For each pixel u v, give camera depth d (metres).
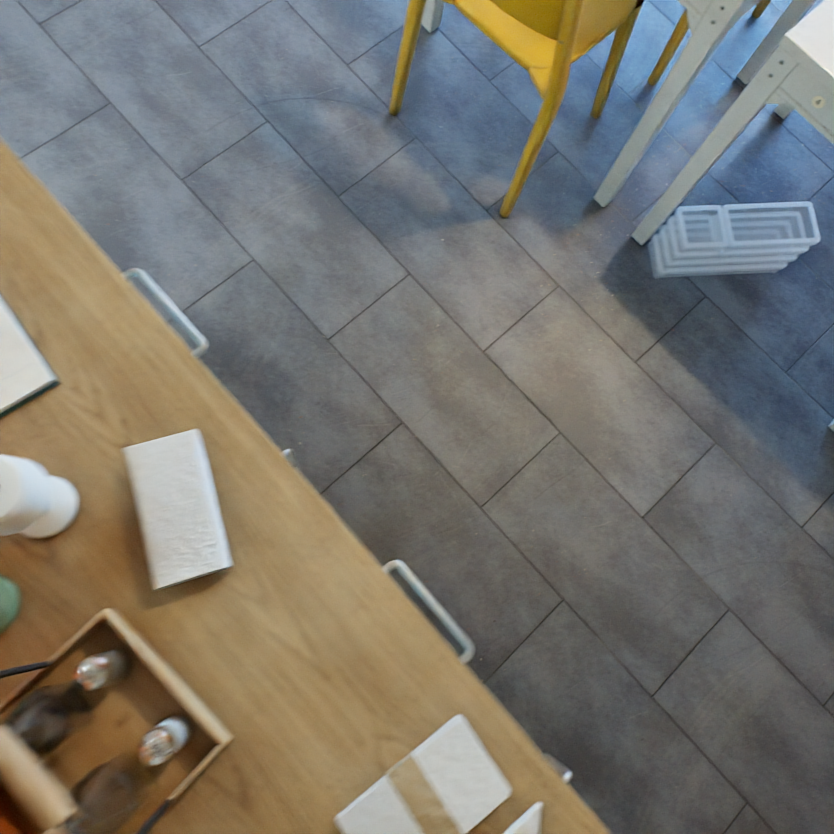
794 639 1.825
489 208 2.058
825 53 1.357
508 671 1.733
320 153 2.047
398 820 0.799
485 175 2.085
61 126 1.984
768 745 1.752
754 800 1.717
